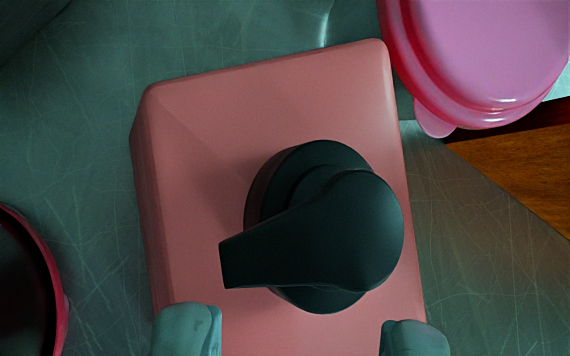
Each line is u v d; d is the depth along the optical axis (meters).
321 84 0.204
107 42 0.313
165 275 0.197
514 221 0.363
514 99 0.236
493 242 0.360
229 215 0.193
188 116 0.194
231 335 0.194
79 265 0.309
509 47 0.235
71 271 0.308
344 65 0.207
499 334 0.360
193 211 0.194
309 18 0.337
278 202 0.169
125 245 0.314
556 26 0.239
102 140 0.312
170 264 0.195
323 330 0.201
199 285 0.194
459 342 0.354
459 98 0.236
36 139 0.305
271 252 0.145
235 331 0.194
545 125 0.271
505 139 0.303
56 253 0.306
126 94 0.315
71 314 0.307
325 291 0.172
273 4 0.333
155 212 0.200
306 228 0.146
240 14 0.329
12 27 0.268
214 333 0.136
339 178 0.148
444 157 0.354
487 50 0.233
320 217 0.146
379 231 0.149
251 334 0.195
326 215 0.146
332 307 0.172
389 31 0.239
